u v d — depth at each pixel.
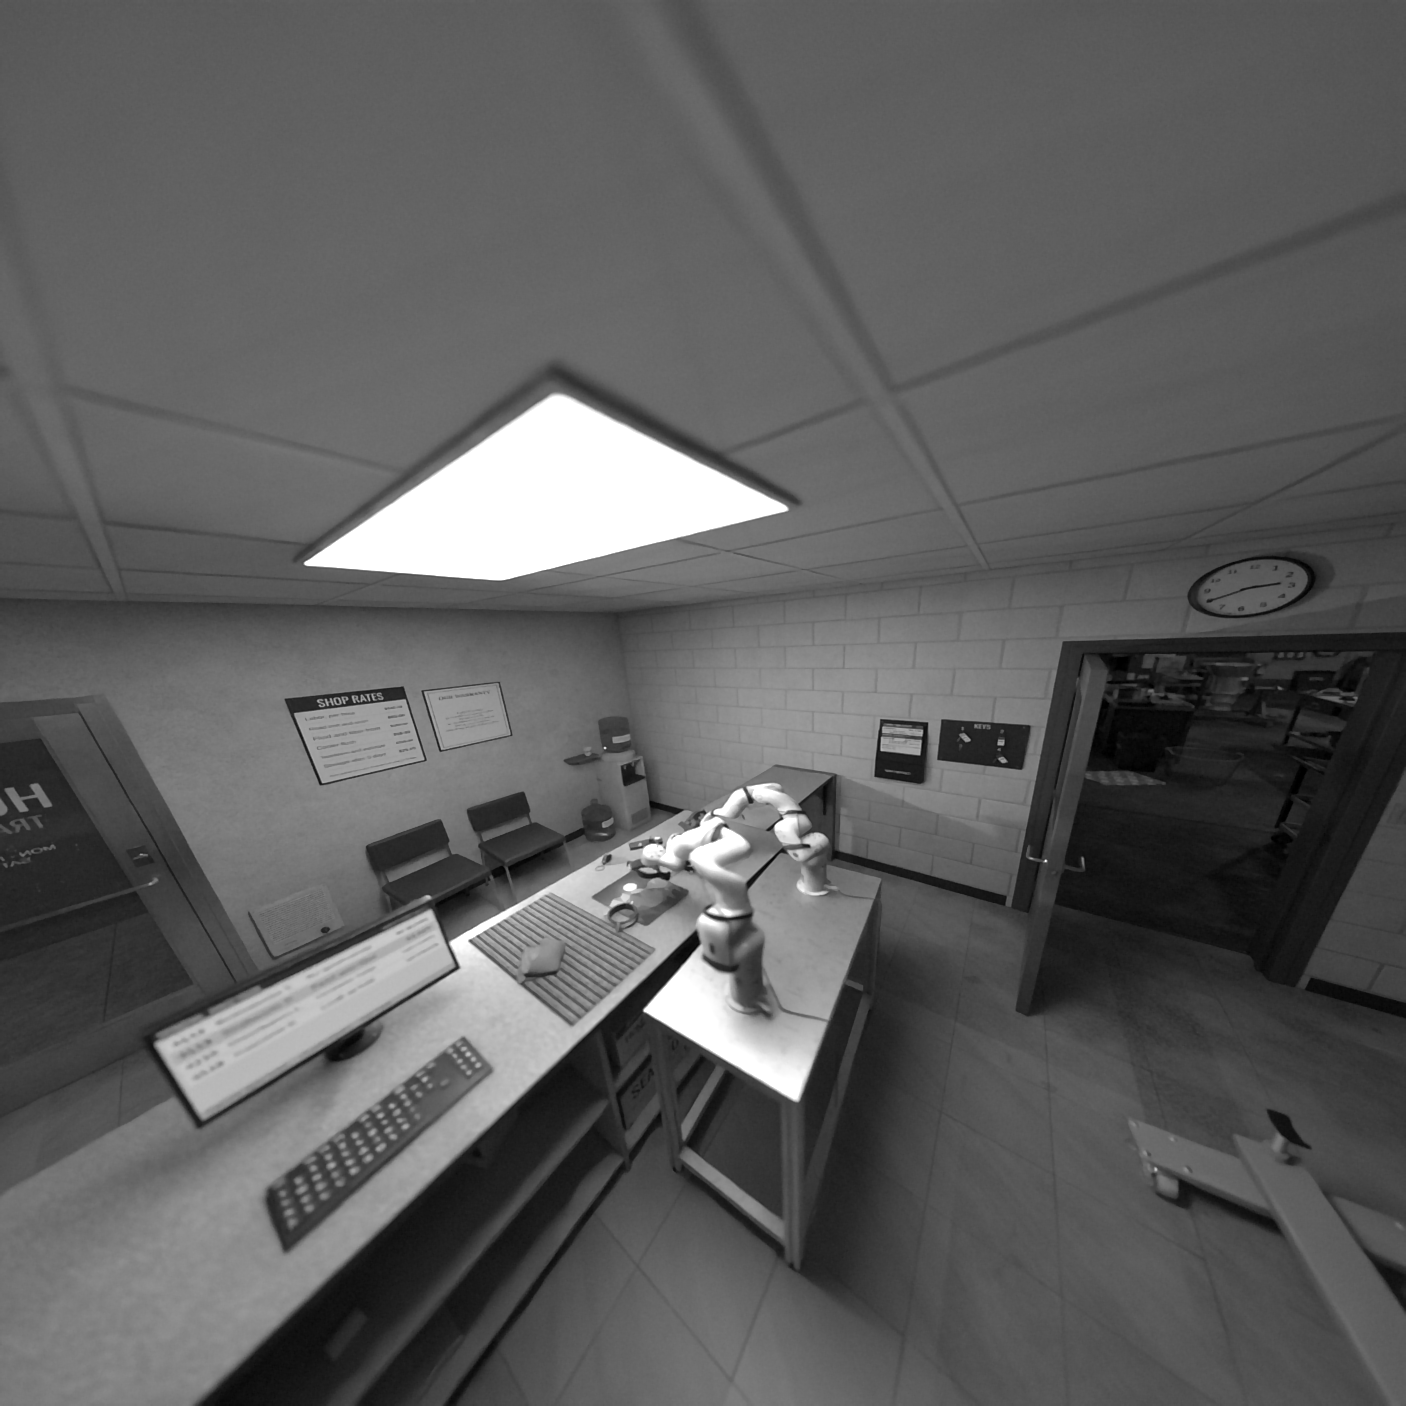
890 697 2.553
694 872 1.776
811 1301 1.067
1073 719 1.959
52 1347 0.614
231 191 0.238
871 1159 1.347
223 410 0.444
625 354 0.390
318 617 2.149
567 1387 0.961
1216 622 1.700
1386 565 1.438
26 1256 0.711
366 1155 0.822
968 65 0.201
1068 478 0.795
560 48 0.188
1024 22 0.187
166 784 1.824
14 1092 1.623
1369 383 0.508
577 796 3.640
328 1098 0.941
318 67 0.190
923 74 0.203
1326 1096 1.456
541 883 3.013
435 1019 1.129
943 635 2.287
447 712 2.699
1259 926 2.029
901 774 2.597
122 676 1.698
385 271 0.293
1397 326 0.406
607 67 0.195
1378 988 1.737
